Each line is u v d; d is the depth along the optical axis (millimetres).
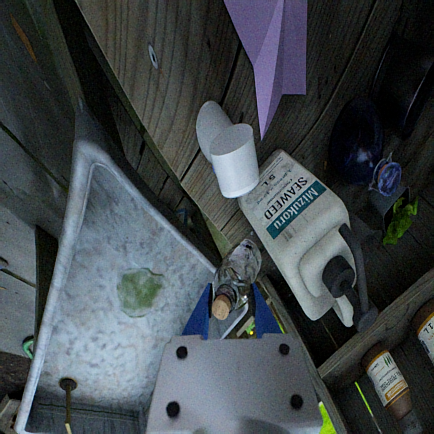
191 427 77
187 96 225
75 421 576
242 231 414
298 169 264
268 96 244
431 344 401
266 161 299
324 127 308
